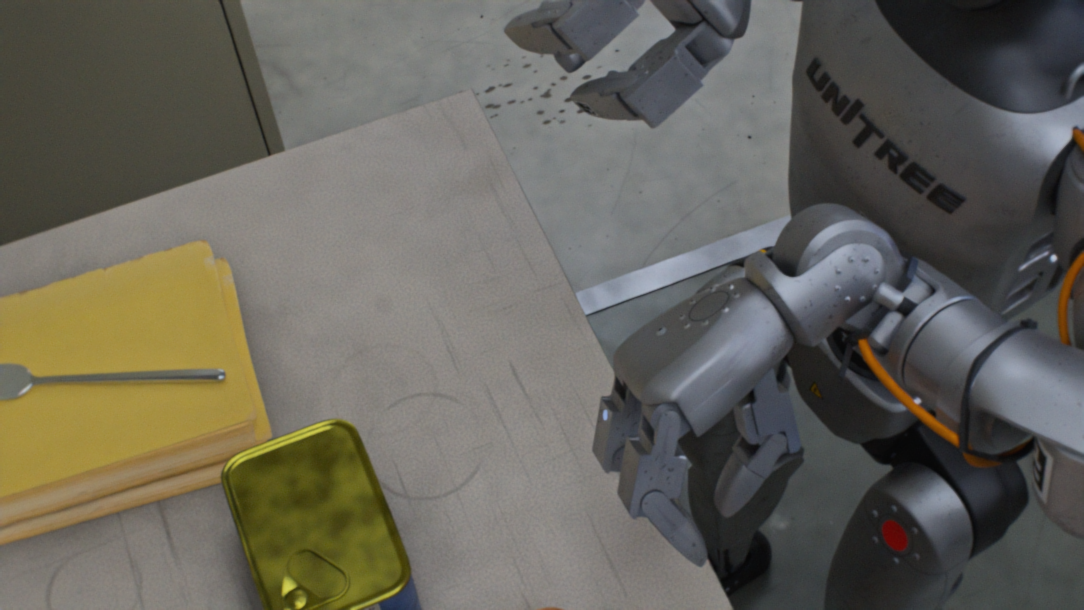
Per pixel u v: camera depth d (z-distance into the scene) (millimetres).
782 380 1356
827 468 1952
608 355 2053
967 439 718
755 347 750
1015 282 950
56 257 1078
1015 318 2061
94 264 1074
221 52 1520
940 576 1179
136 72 1497
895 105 880
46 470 954
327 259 1069
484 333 1032
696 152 2231
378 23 2388
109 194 1627
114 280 1029
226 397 977
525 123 2271
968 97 846
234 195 1101
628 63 2326
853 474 1947
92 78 1481
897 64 873
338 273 1062
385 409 1003
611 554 943
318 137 2271
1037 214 854
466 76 2324
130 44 1464
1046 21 833
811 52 933
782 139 2238
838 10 904
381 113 2291
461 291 1050
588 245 2150
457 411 1001
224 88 1564
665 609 923
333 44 2368
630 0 744
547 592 931
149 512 970
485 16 2388
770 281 756
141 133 1570
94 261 1075
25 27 1397
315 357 1026
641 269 2122
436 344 1028
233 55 1530
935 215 892
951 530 1158
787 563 1886
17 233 1620
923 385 749
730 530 1639
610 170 2219
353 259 1068
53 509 955
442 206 1089
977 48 842
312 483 883
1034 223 862
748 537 1752
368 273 1061
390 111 2293
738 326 749
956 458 1169
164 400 978
